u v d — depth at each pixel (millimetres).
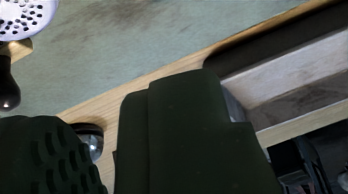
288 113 752
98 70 582
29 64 538
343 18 554
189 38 565
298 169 3231
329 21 560
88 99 640
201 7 516
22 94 591
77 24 494
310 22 571
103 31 515
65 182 58
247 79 685
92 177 68
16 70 543
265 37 589
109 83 615
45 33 496
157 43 559
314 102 740
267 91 736
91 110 670
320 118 908
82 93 622
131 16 503
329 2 564
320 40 548
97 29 510
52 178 52
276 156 3334
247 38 594
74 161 61
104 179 939
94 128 703
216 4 518
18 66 537
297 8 560
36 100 612
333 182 5838
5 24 325
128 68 593
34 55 525
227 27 562
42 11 325
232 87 697
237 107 739
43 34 496
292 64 675
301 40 565
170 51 580
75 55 543
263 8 544
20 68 541
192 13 522
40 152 50
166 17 518
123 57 569
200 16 531
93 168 69
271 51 577
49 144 54
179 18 525
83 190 64
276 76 697
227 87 693
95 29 509
